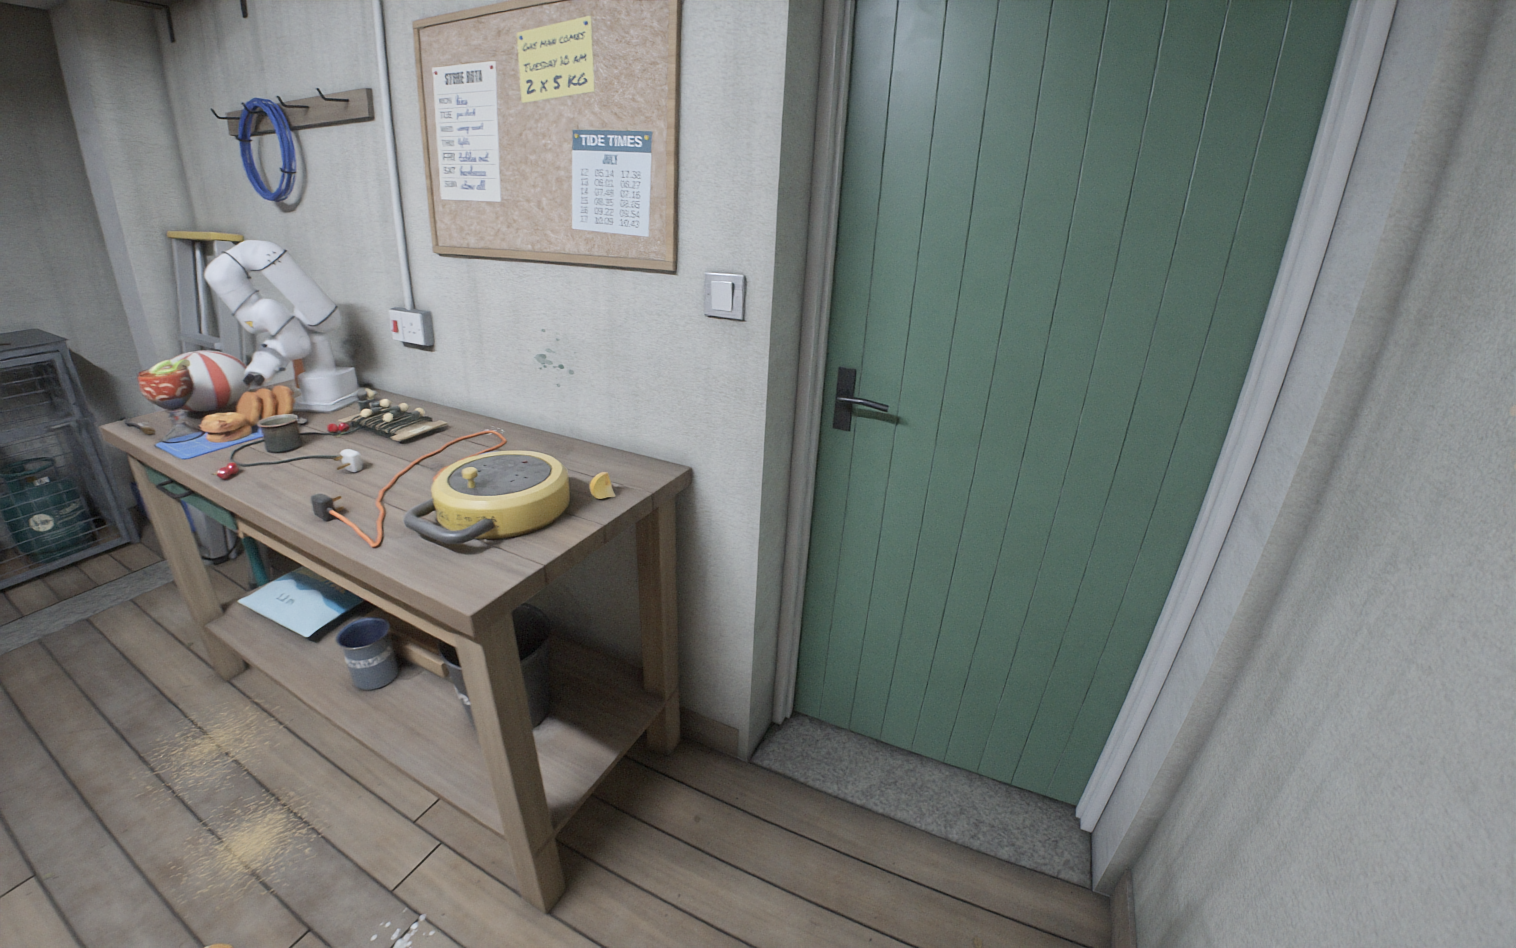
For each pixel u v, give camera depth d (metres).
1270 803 0.774
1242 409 1.018
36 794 1.241
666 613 1.423
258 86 1.554
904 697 1.589
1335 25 0.803
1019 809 1.480
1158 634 1.217
